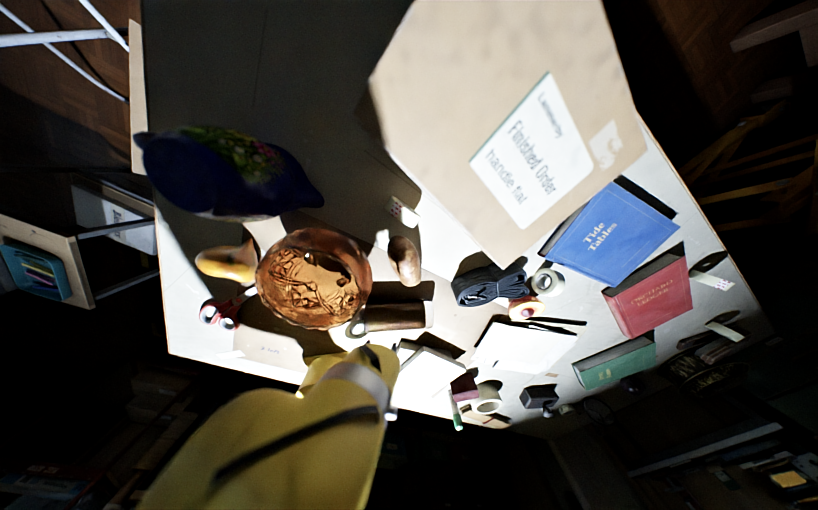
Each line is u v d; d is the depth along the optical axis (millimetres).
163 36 183
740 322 480
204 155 142
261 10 179
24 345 1381
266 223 285
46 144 782
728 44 727
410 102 148
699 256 360
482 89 146
